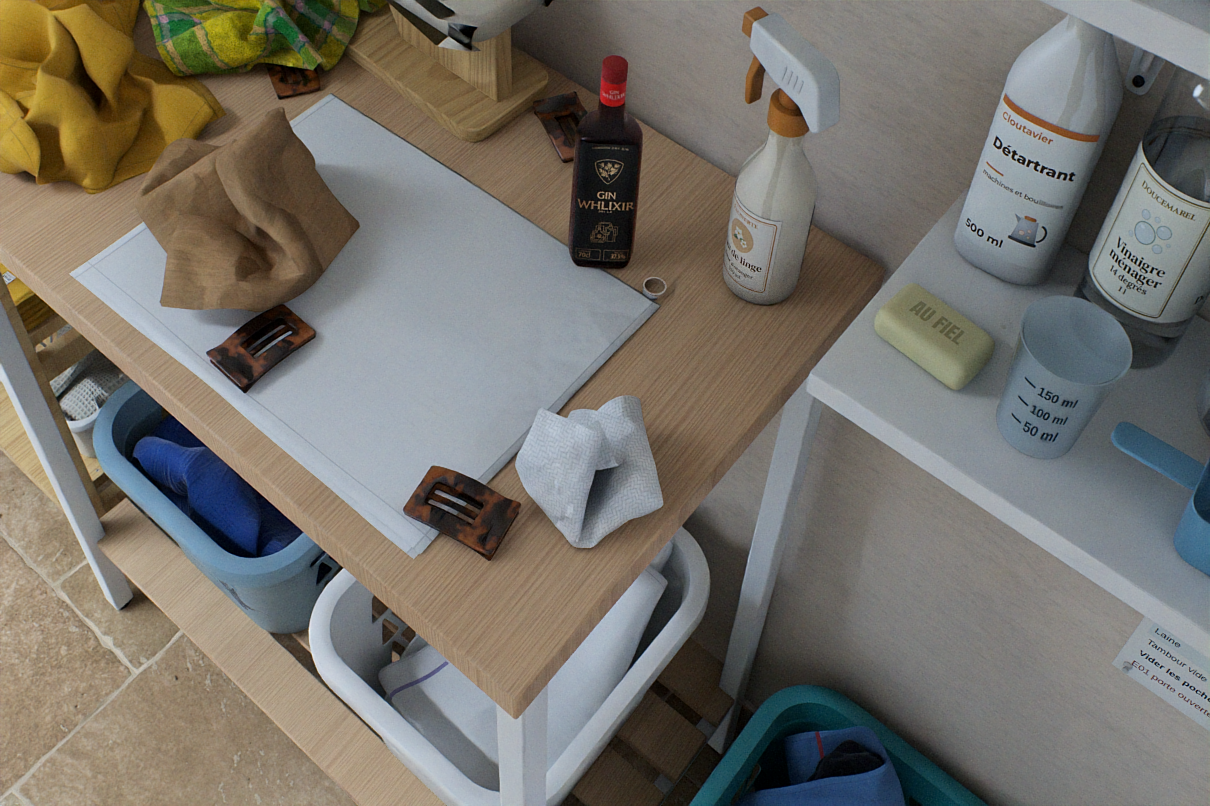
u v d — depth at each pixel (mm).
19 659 1737
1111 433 807
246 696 1720
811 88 850
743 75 1045
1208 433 807
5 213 1026
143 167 1067
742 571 1491
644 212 1065
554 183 1082
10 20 1088
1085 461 792
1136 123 832
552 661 800
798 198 925
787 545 1394
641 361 960
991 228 865
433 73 1147
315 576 1510
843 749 1424
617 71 892
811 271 1030
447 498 861
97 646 1755
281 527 1520
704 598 1386
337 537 847
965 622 1255
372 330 963
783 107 885
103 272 986
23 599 1796
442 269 1008
